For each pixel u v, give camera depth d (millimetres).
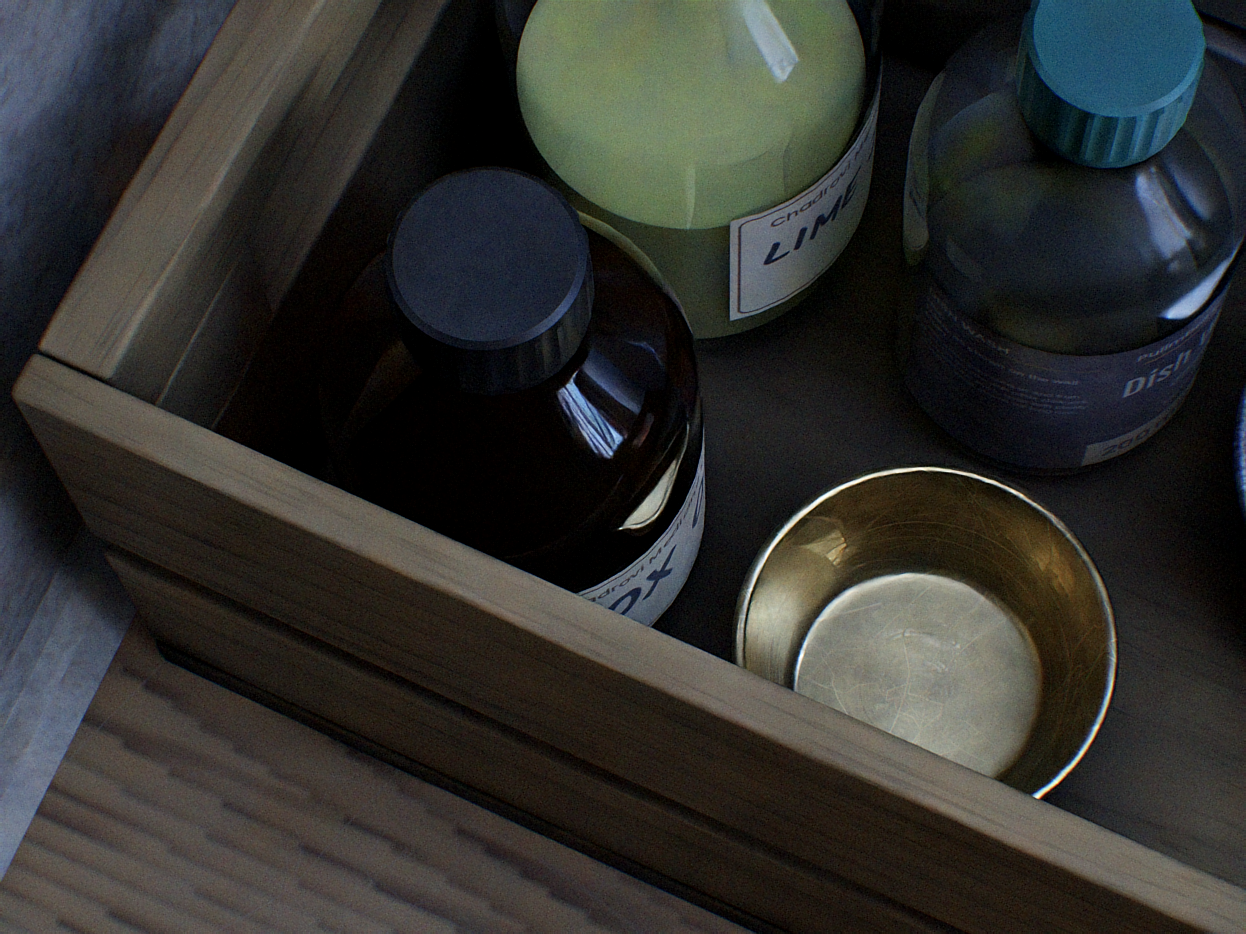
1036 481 568
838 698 553
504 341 445
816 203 531
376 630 472
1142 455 569
